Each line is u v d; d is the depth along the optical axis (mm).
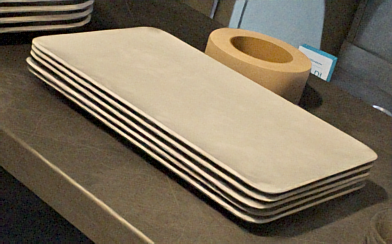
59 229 1312
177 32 1172
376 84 3469
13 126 807
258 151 810
